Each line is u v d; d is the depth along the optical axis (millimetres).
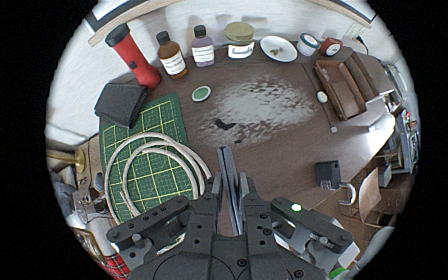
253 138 275
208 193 86
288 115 291
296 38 379
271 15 269
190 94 293
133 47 175
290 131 283
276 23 302
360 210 721
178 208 68
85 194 315
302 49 330
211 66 314
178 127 271
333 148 278
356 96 312
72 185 359
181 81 300
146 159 251
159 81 299
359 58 254
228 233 227
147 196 233
